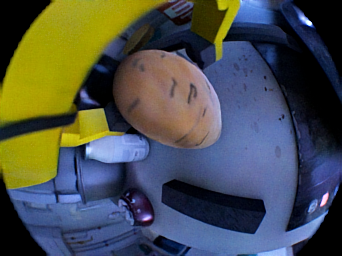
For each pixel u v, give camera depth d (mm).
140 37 166
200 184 112
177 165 135
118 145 125
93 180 147
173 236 119
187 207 90
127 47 199
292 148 54
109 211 851
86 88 90
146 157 175
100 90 105
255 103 84
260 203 59
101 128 52
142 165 180
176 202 98
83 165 138
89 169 145
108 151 114
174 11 121
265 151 74
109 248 566
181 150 134
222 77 109
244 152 88
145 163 175
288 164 55
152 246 764
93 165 154
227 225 61
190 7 112
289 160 55
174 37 72
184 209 91
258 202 62
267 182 66
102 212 780
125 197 143
